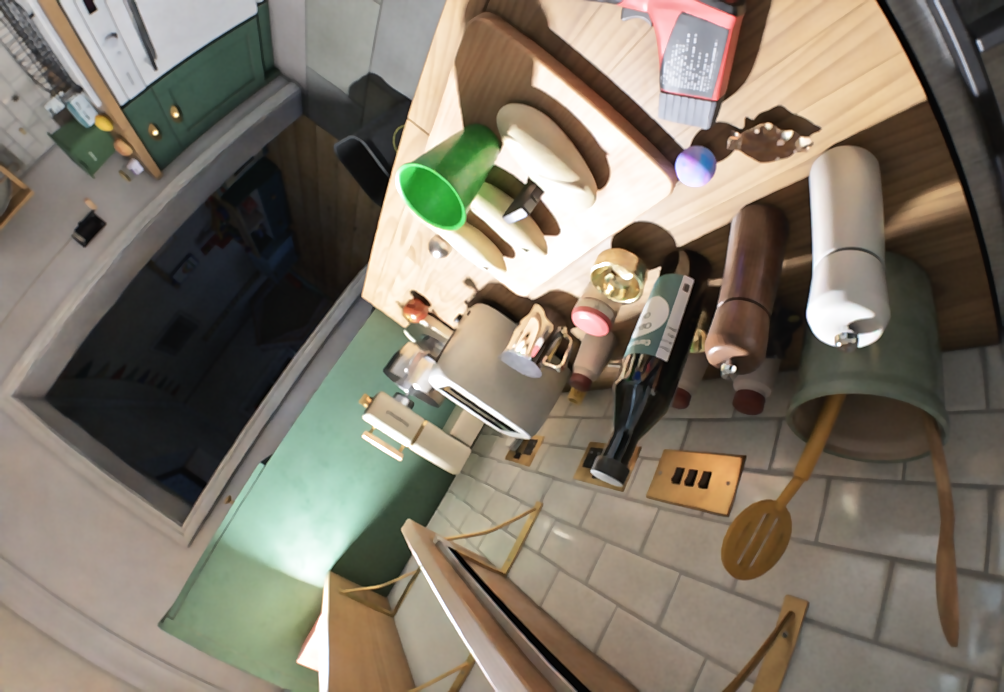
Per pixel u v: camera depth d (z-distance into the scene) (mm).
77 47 686
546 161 327
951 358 272
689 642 346
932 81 156
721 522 414
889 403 270
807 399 252
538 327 634
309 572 1002
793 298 362
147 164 1265
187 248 2786
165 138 1286
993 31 100
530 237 440
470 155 341
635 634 405
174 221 1516
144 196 1359
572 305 620
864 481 297
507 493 899
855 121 200
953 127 166
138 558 1169
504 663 287
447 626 742
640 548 491
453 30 303
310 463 1060
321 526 1042
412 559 1121
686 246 392
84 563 1060
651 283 474
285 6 1281
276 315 5341
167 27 934
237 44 1289
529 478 858
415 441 983
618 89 285
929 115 164
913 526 236
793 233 303
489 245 525
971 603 167
